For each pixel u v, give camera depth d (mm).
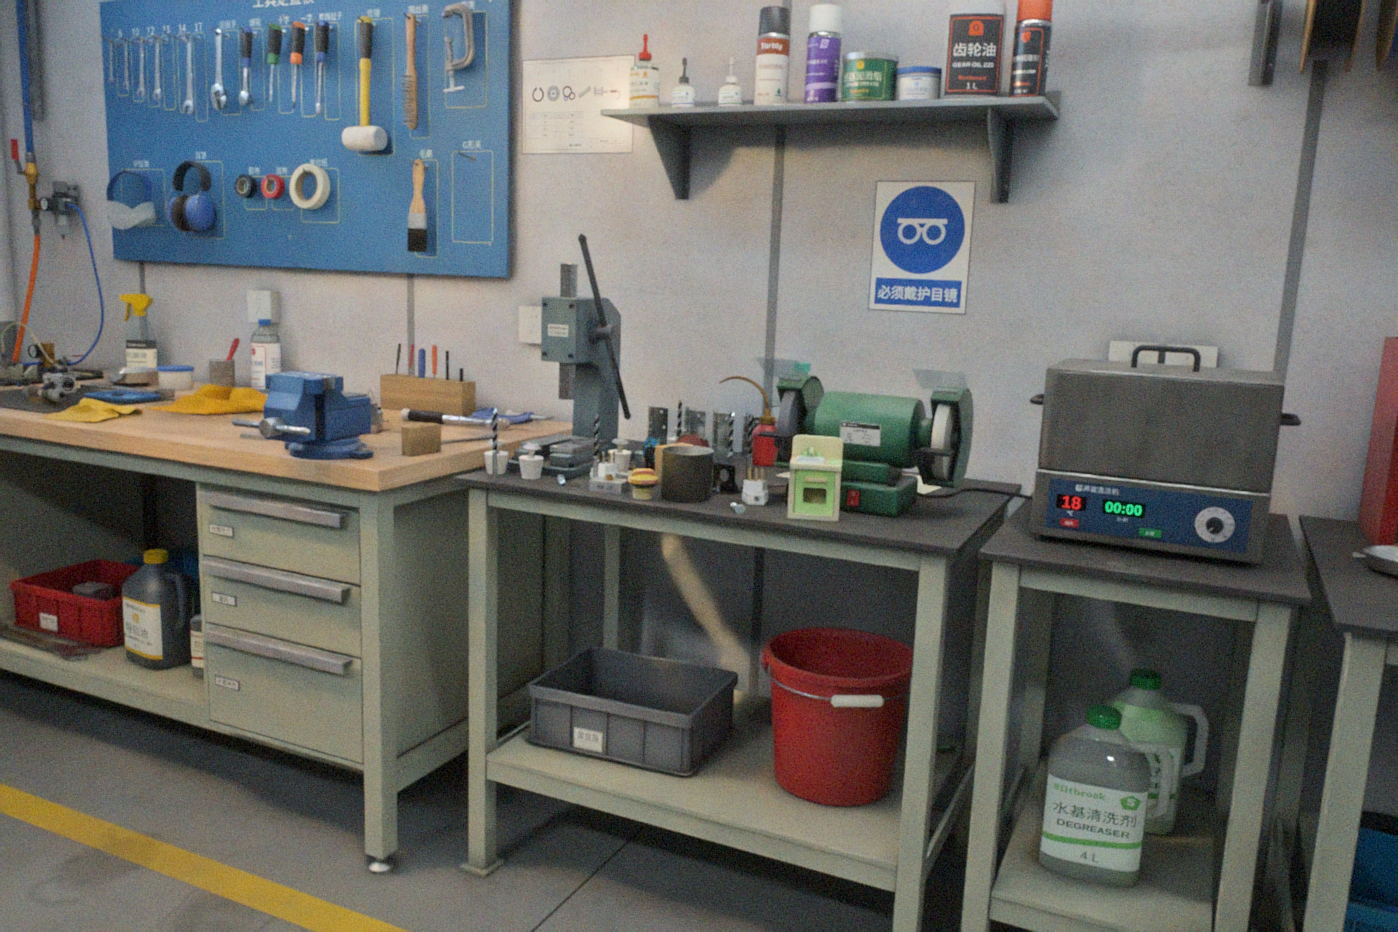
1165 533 1616
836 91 2164
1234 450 1562
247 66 2846
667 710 2335
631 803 1998
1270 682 1505
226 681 2280
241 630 2250
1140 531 1628
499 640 2507
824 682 1900
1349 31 1675
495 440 2002
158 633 2569
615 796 2011
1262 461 1549
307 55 2806
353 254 2834
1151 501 1618
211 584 2261
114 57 3103
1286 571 1583
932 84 2059
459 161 2653
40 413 2470
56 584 2935
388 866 2160
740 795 2000
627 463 2145
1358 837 1707
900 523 1794
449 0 2600
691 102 2279
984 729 1688
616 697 2378
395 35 2681
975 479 2212
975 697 2223
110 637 2714
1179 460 1595
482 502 2039
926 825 1764
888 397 1868
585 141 2534
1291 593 1469
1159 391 1593
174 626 2592
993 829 1705
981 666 2208
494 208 2629
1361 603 1434
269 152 2907
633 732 2085
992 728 1682
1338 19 1666
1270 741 1516
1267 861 2038
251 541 2193
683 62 2276
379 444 2236
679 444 2068
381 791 2115
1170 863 1822
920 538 1697
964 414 1832
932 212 2219
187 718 2437
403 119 2638
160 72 3035
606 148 2513
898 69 2078
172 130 3047
